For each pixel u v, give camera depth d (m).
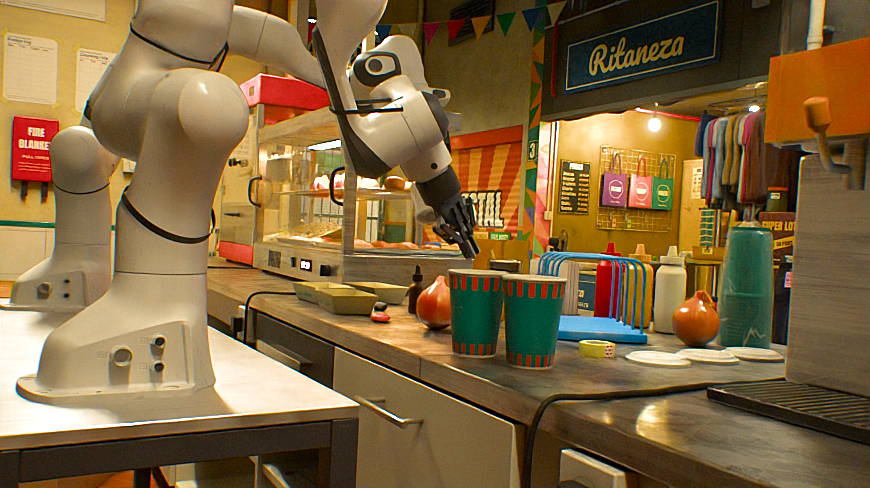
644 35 6.554
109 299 0.899
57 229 1.610
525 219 8.058
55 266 1.588
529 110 8.056
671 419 0.775
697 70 6.059
